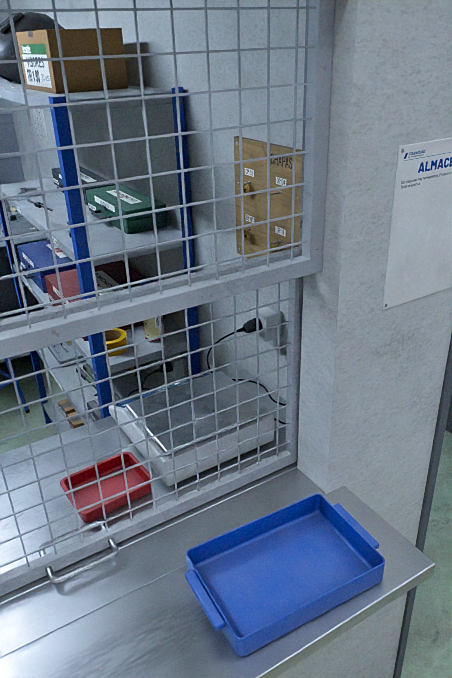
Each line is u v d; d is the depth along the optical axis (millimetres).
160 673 881
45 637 941
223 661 895
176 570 1051
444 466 2678
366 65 843
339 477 1218
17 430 3035
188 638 931
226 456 1295
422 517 1473
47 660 906
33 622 966
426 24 872
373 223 977
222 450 1172
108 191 1980
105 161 2259
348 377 1103
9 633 950
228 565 1053
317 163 922
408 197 994
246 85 1321
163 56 1624
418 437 1323
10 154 686
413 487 1401
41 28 2009
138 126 1899
